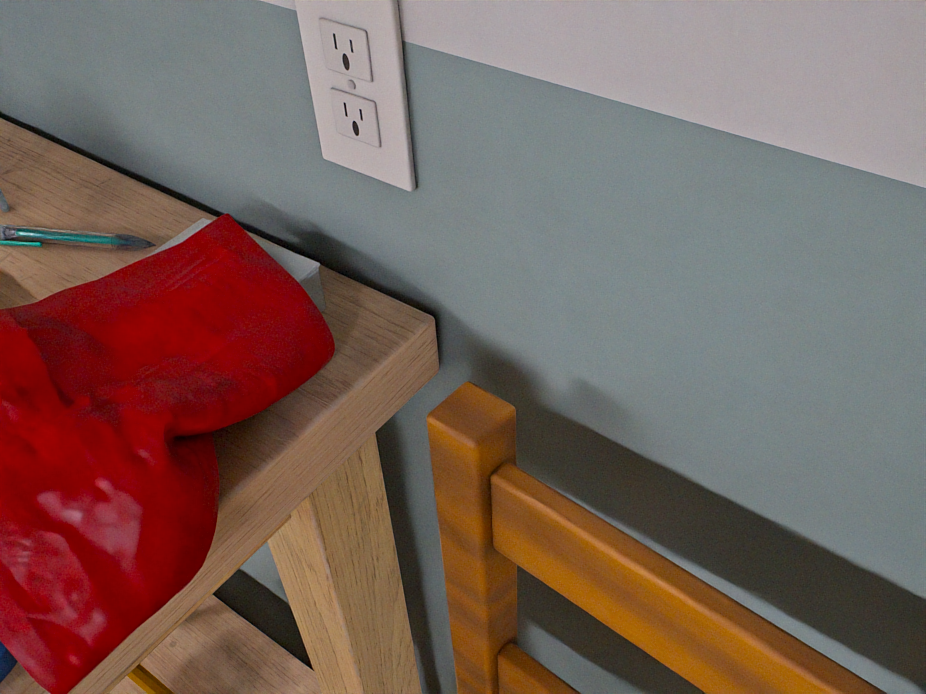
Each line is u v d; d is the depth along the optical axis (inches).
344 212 21.25
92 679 15.53
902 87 11.76
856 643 19.28
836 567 18.21
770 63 12.66
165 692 36.92
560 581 18.14
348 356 19.79
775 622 20.62
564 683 22.36
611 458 20.66
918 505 15.90
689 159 14.45
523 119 16.09
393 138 18.21
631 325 17.60
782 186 13.72
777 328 15.43
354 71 17.59
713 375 17.05
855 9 11.53
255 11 18.81
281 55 19.16
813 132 12.89
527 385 20.95
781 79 12.70
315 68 18.38
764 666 14.93
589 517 16.76
